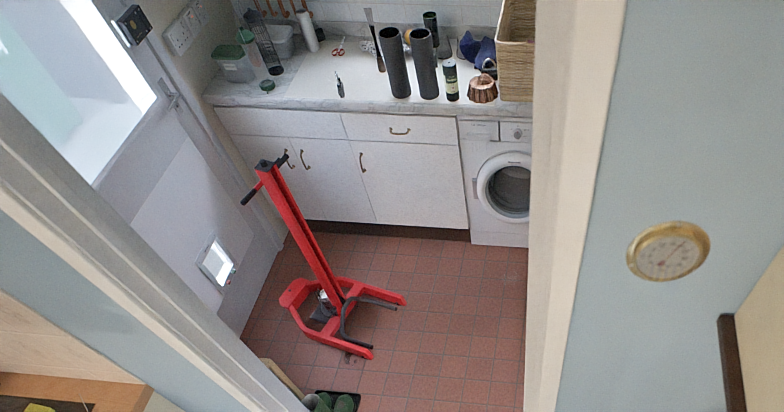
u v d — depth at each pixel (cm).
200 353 126.9
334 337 267.7
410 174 252.3
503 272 286.7
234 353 138.0
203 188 230.6
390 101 216.6
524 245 291.8
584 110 55.2
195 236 228.2
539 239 91.9
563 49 54.9
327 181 262.7
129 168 189.7
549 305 89.0
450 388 250.5
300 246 220.1
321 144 241.9
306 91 221.8
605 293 86.1
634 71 52.0
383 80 224.3
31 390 150.0
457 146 234.2
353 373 256.3
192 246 226.9
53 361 141.1
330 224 298.8
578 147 59.4
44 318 117.9
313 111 226.2
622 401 124.4
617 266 79.5
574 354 106.1
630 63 51.3
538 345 112.8
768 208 65.9
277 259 296.4
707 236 71.3
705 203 66.3
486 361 257.7
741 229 69.7
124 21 177.4
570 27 48.9
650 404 124.2
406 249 297.5
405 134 227.6
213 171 236.1
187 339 120.8
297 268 292.5
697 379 109.9
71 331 123.7
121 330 120.1
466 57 225.4
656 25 47.9
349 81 224.7
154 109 199.1
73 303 110.7
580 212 68.6
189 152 219.9
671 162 61.3
